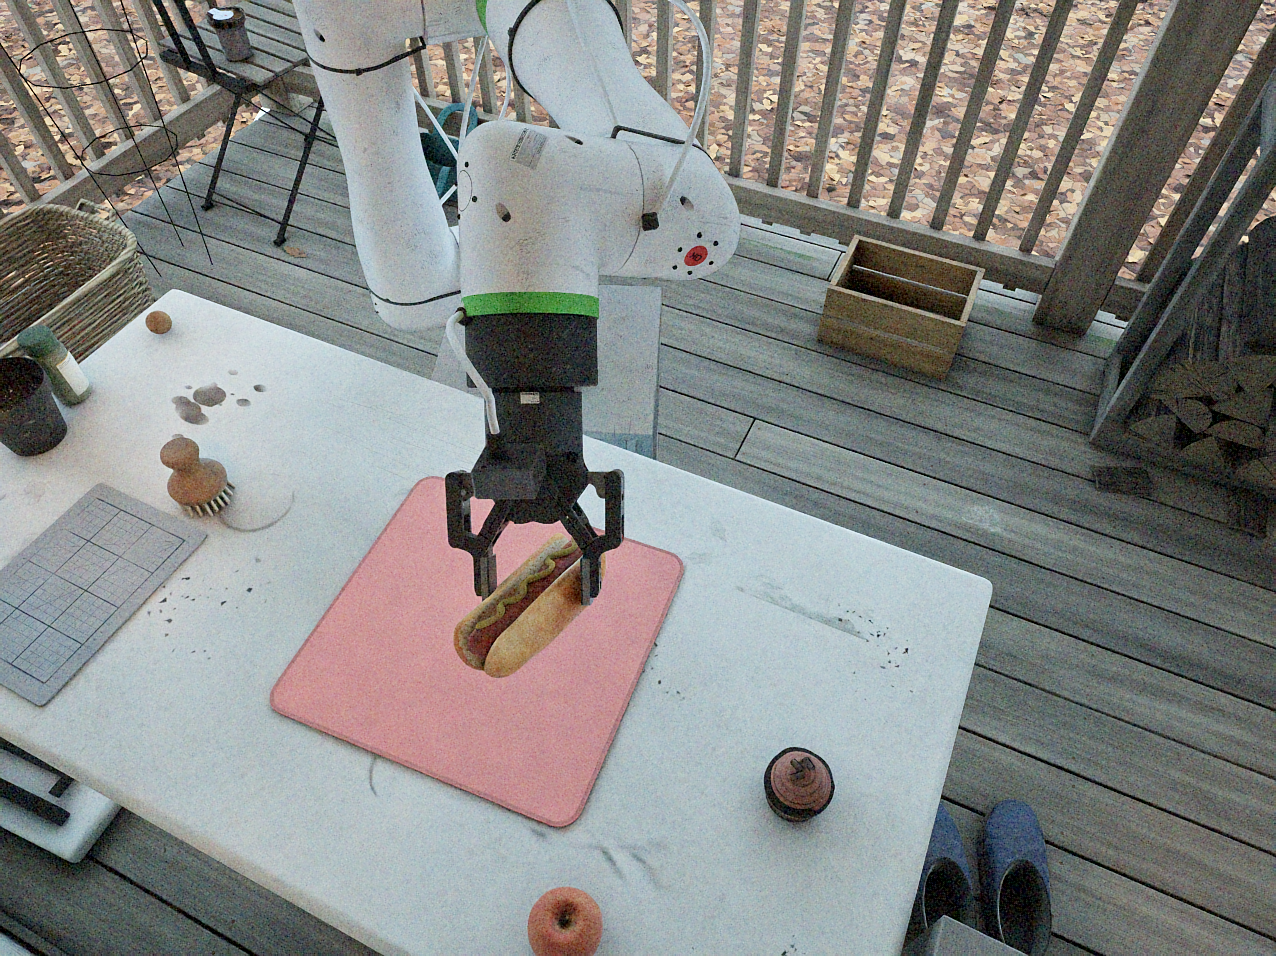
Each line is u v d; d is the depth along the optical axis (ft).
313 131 8.203
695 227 2.249
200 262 8.271
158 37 8.449
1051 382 7.315
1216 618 5.918
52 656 3.050
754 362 7.442
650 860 2.644
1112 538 6.325
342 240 8.482
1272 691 5.589
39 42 7.473
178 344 4.043
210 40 7.825
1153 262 7.045
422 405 3.806
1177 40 5.793
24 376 3.607
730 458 6.804
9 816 4.966
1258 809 5.132
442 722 2.903
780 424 7.004
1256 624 5.889
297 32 7.941
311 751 2.852
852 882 2.606
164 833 5.043
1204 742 5.382
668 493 3.508
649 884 2.602
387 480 3.548
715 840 2.680
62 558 3.302
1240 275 6.175
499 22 2.775
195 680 3.006
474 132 2.052
